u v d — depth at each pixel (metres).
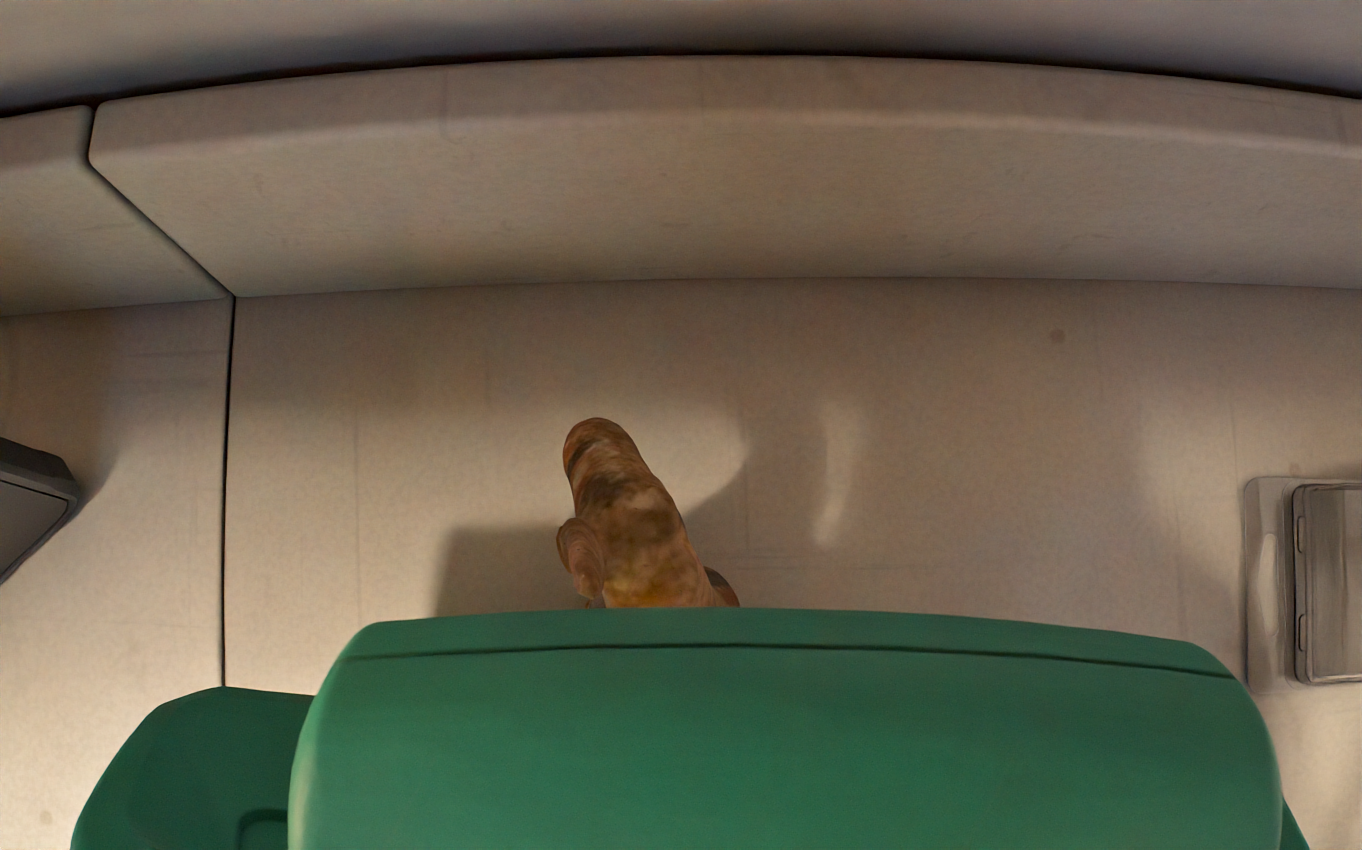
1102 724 0.064
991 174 0.239
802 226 0.271
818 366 0.308
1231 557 0.302
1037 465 0.305
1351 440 0.310
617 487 0.196
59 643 0.289
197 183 0.225
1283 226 0.265
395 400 0.303
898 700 0.064
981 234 0.277
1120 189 0.246
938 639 0.070
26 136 0.210
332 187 0.235
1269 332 0.315
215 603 0.293
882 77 0.216
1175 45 0.217
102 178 0.221
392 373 0.305
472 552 0.297
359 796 0.062
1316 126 0.218
